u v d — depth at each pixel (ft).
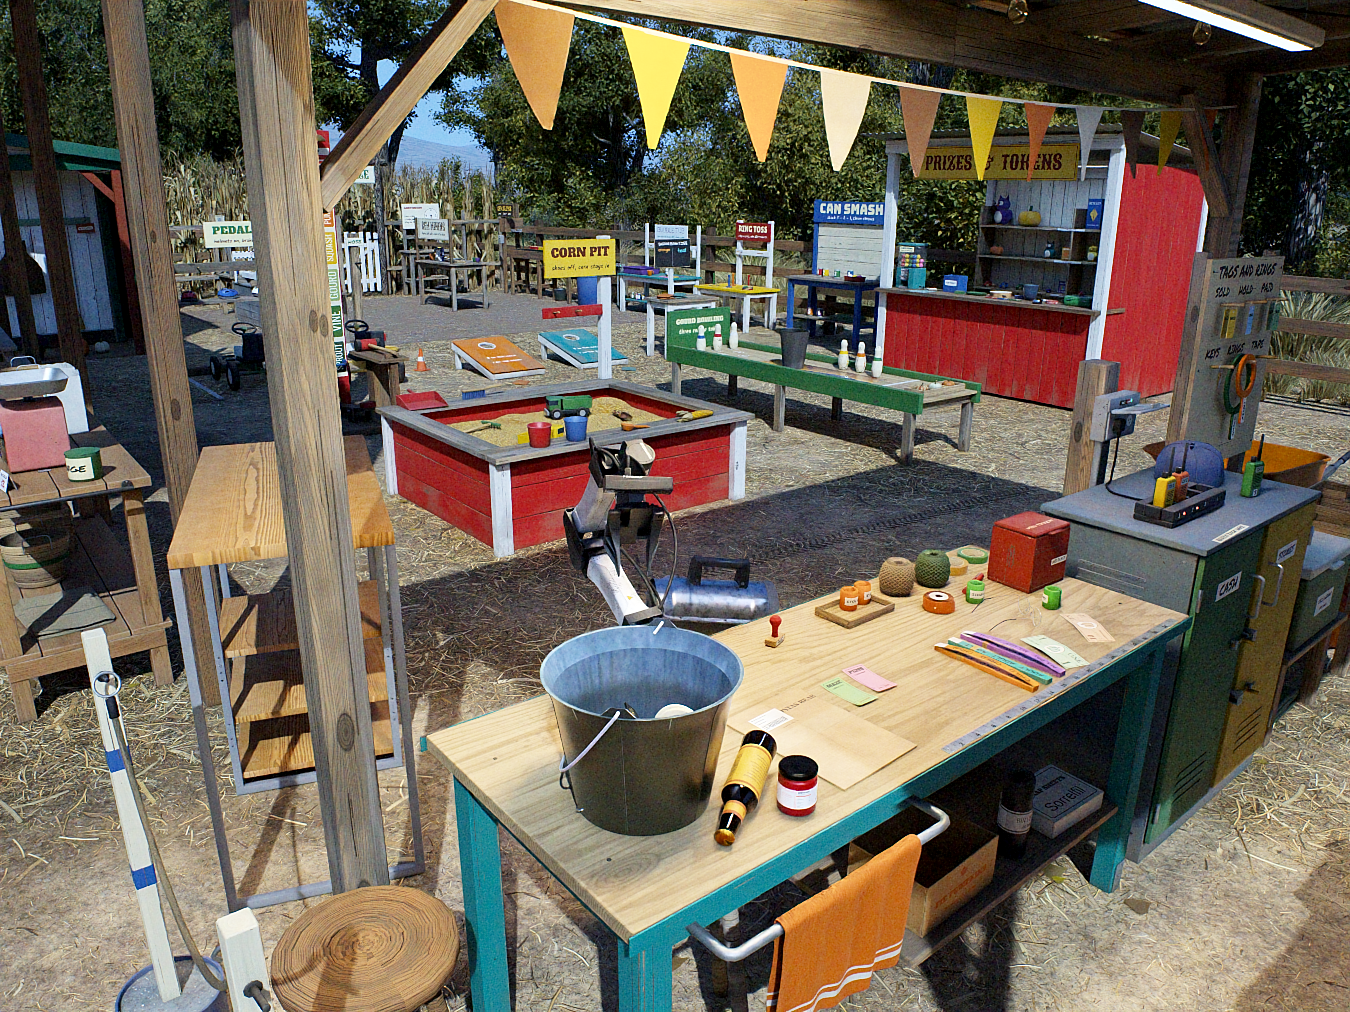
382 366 25.450
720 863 4.728
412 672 12.124
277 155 4.592
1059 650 6.952
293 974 4.827
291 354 4.870
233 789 9.644
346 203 57.457
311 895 8.146
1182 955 7.572
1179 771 8.562
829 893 4.869
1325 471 16.245
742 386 30.640
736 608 11.930
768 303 43.959
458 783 5.857
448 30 5.059
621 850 4.816
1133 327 27.794
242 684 10.011
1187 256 28.973
